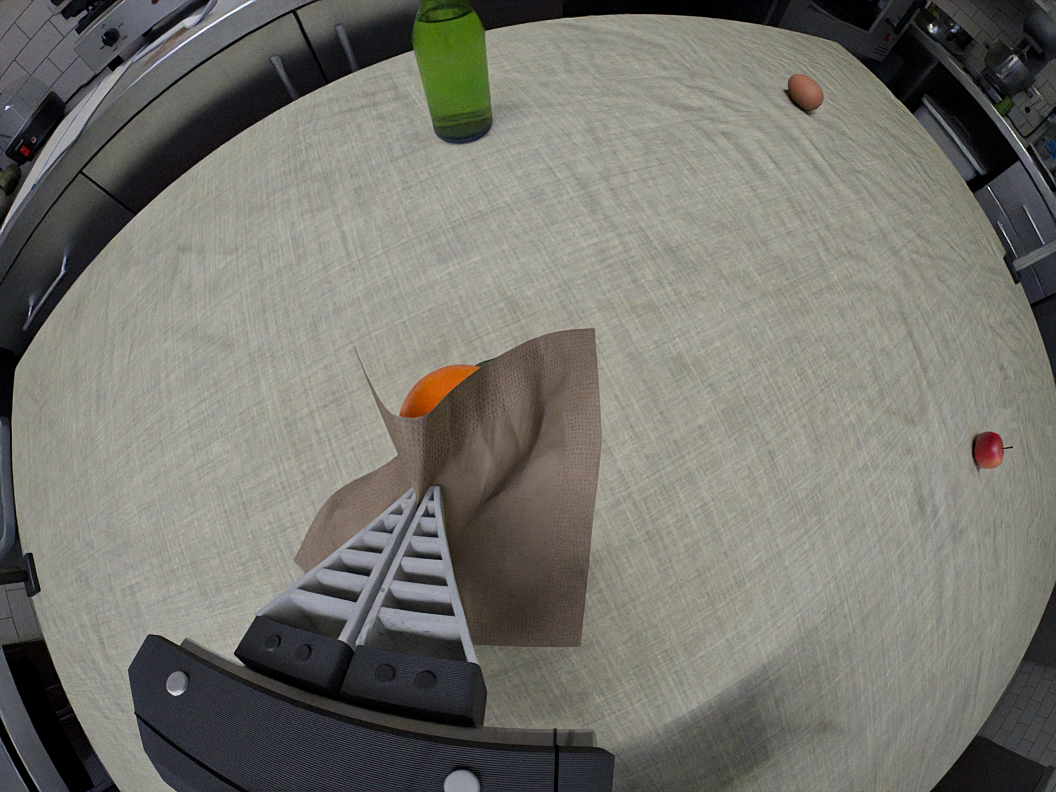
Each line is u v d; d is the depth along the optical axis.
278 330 0.230
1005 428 0.200
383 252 0.240
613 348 0.223
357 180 0.256
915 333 0.224
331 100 0.285
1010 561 0.163
